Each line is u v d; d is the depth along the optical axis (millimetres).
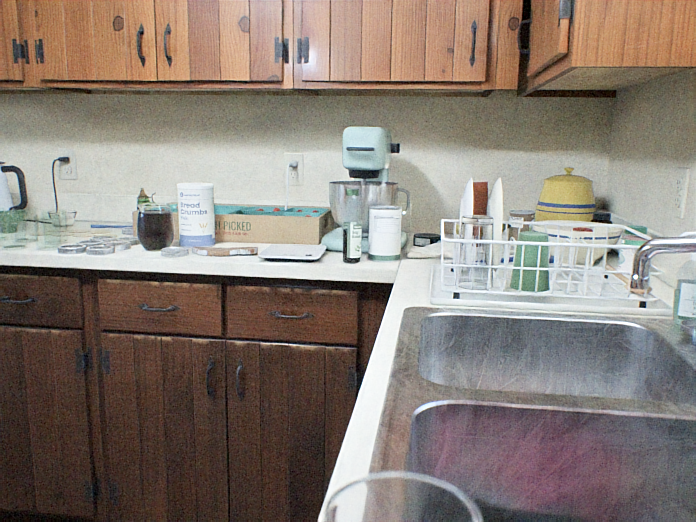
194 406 1743
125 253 1712
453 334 1166
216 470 1771
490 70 1763
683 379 932
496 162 2105
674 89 1501
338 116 2149
